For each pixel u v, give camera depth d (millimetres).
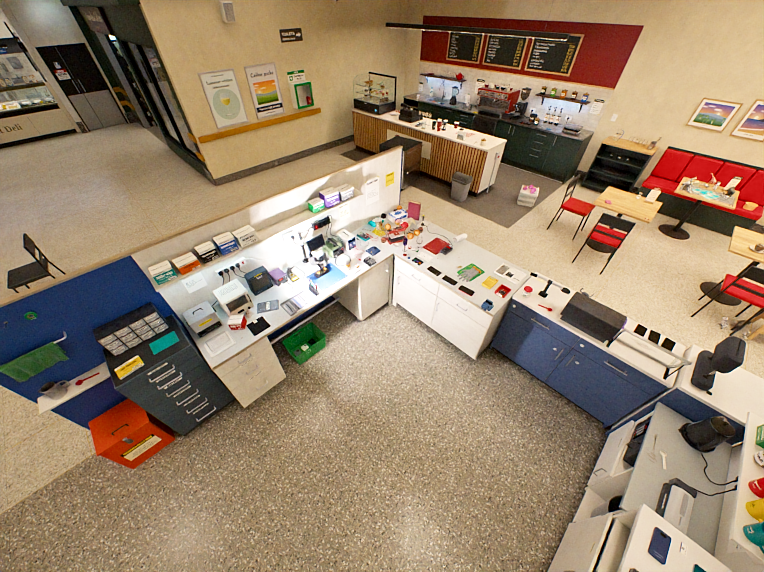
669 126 4926
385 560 2045
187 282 2328
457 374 3051
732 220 4623
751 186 4517
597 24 4926
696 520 1605
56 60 7722
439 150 5698
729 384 1951
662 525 1433
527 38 5690
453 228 4944
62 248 4641
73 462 2485
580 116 5728
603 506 2023
